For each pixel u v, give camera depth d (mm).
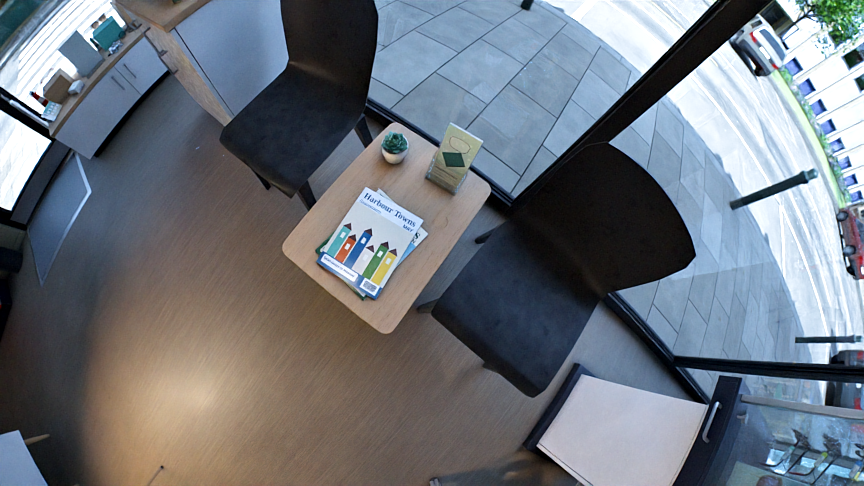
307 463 973
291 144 804
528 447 1025
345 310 1147
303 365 1078
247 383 1029
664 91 383
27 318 818
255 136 798
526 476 1032
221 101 774
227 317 1083
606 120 561
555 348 734
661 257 519
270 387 1038
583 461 733
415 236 801
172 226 1138
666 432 520
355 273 757
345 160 1294
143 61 1068
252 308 1106
